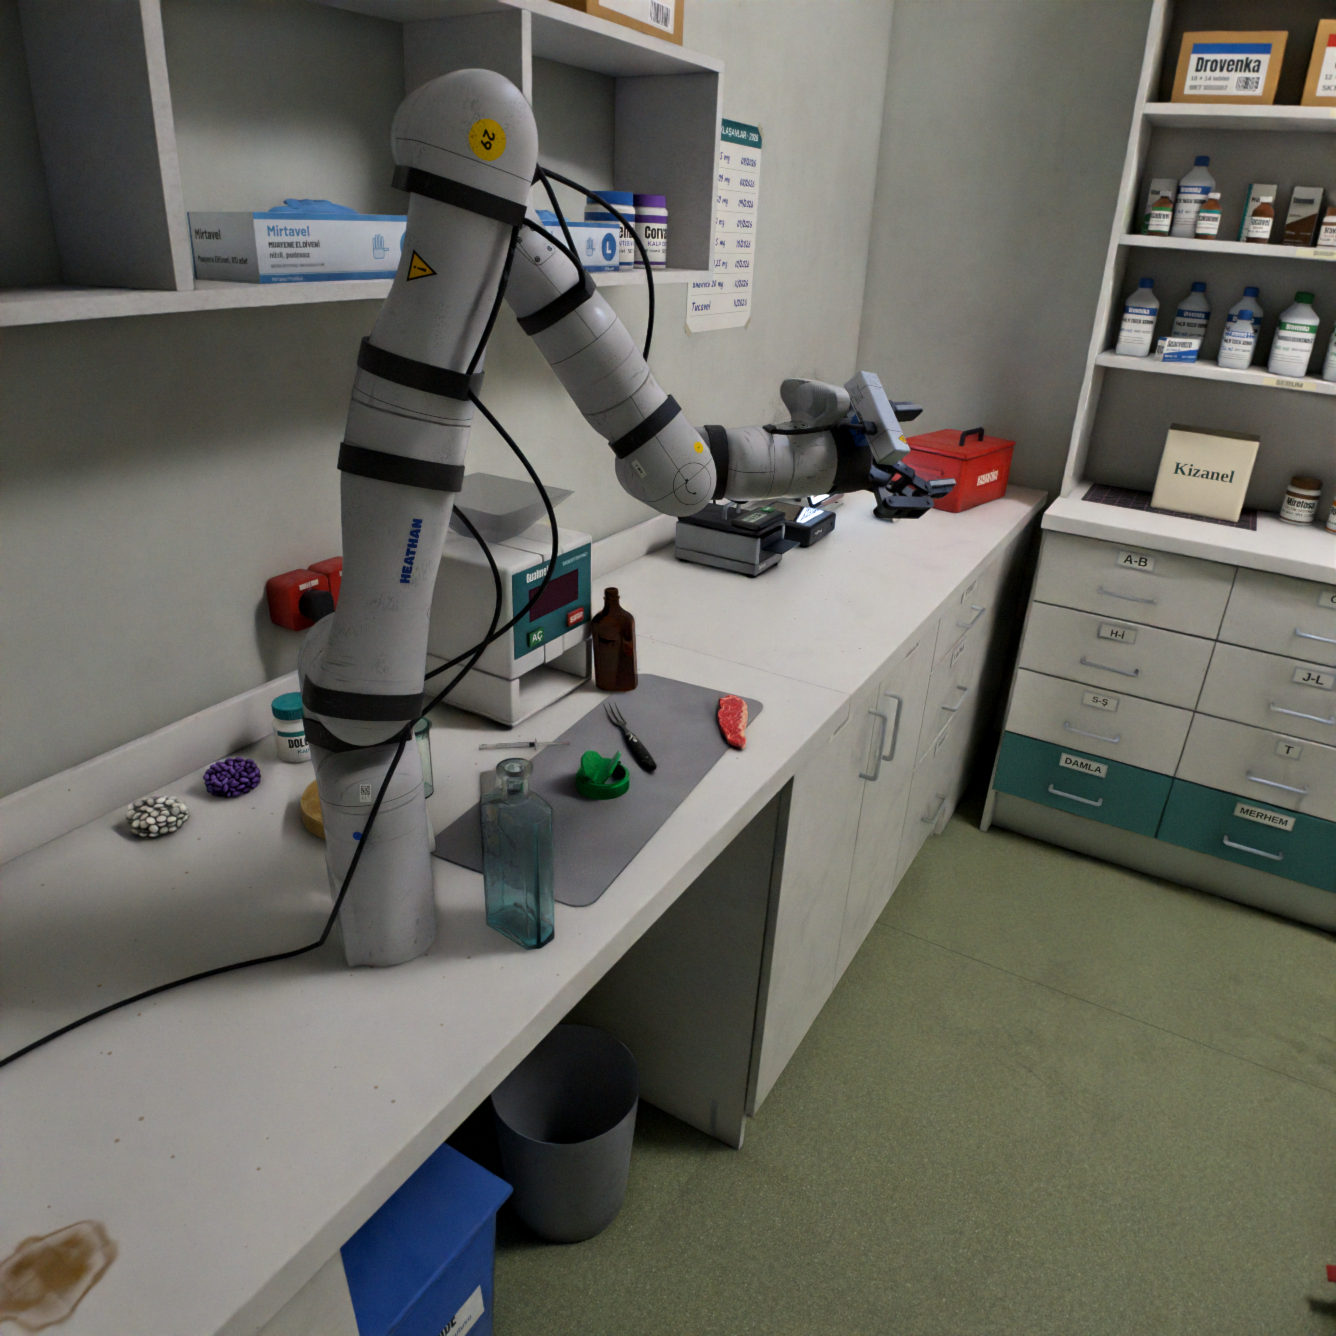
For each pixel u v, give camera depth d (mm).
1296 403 2268
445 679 1323
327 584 1248
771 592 1819
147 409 1019
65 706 1022
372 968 868
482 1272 1248
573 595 1328
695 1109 1730
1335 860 2180
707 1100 1703
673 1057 1710
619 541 1889
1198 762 2277
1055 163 2383
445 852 1030
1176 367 2168
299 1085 744
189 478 1085
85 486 981
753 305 2186
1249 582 2082
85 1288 583
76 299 743
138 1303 577
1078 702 2386
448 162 617
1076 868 2530
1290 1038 1980
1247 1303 1450
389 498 692
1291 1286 1474
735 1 1800
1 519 915
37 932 885
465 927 925
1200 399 2378
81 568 1000
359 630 720
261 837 1044
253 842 1035
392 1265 1116
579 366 751
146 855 1004
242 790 1112
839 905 1799
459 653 1289
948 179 2531
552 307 726
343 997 833
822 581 1888
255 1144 692
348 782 791
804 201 2279
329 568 1262
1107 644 2298
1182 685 2236
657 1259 1512
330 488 1269
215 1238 622
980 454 2385
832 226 2456
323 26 1074
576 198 1550
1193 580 2144
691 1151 1703
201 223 945
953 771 2572
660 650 1551
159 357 1015
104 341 959
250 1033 789
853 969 2153
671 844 1065
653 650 1550
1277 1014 2045
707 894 1521
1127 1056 1932
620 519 1923
